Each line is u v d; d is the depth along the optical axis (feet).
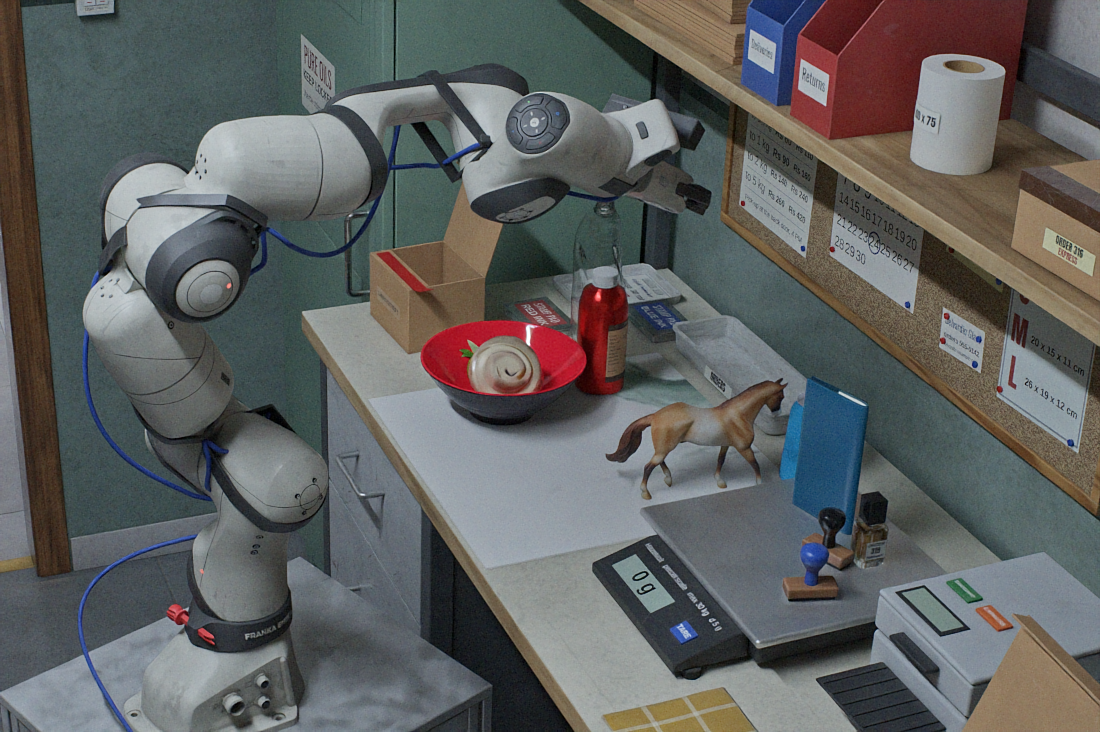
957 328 7.512
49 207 11.171
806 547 6.711
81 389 11.787
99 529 12.286
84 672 7.413
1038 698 5.477
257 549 6.820
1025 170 5.512
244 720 7.117
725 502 7.385
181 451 6.723
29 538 12.368
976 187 6.099
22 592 12.080
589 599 7.080
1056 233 5.421
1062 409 6.939
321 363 9.418
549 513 7.619
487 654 8.542
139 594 12.118
